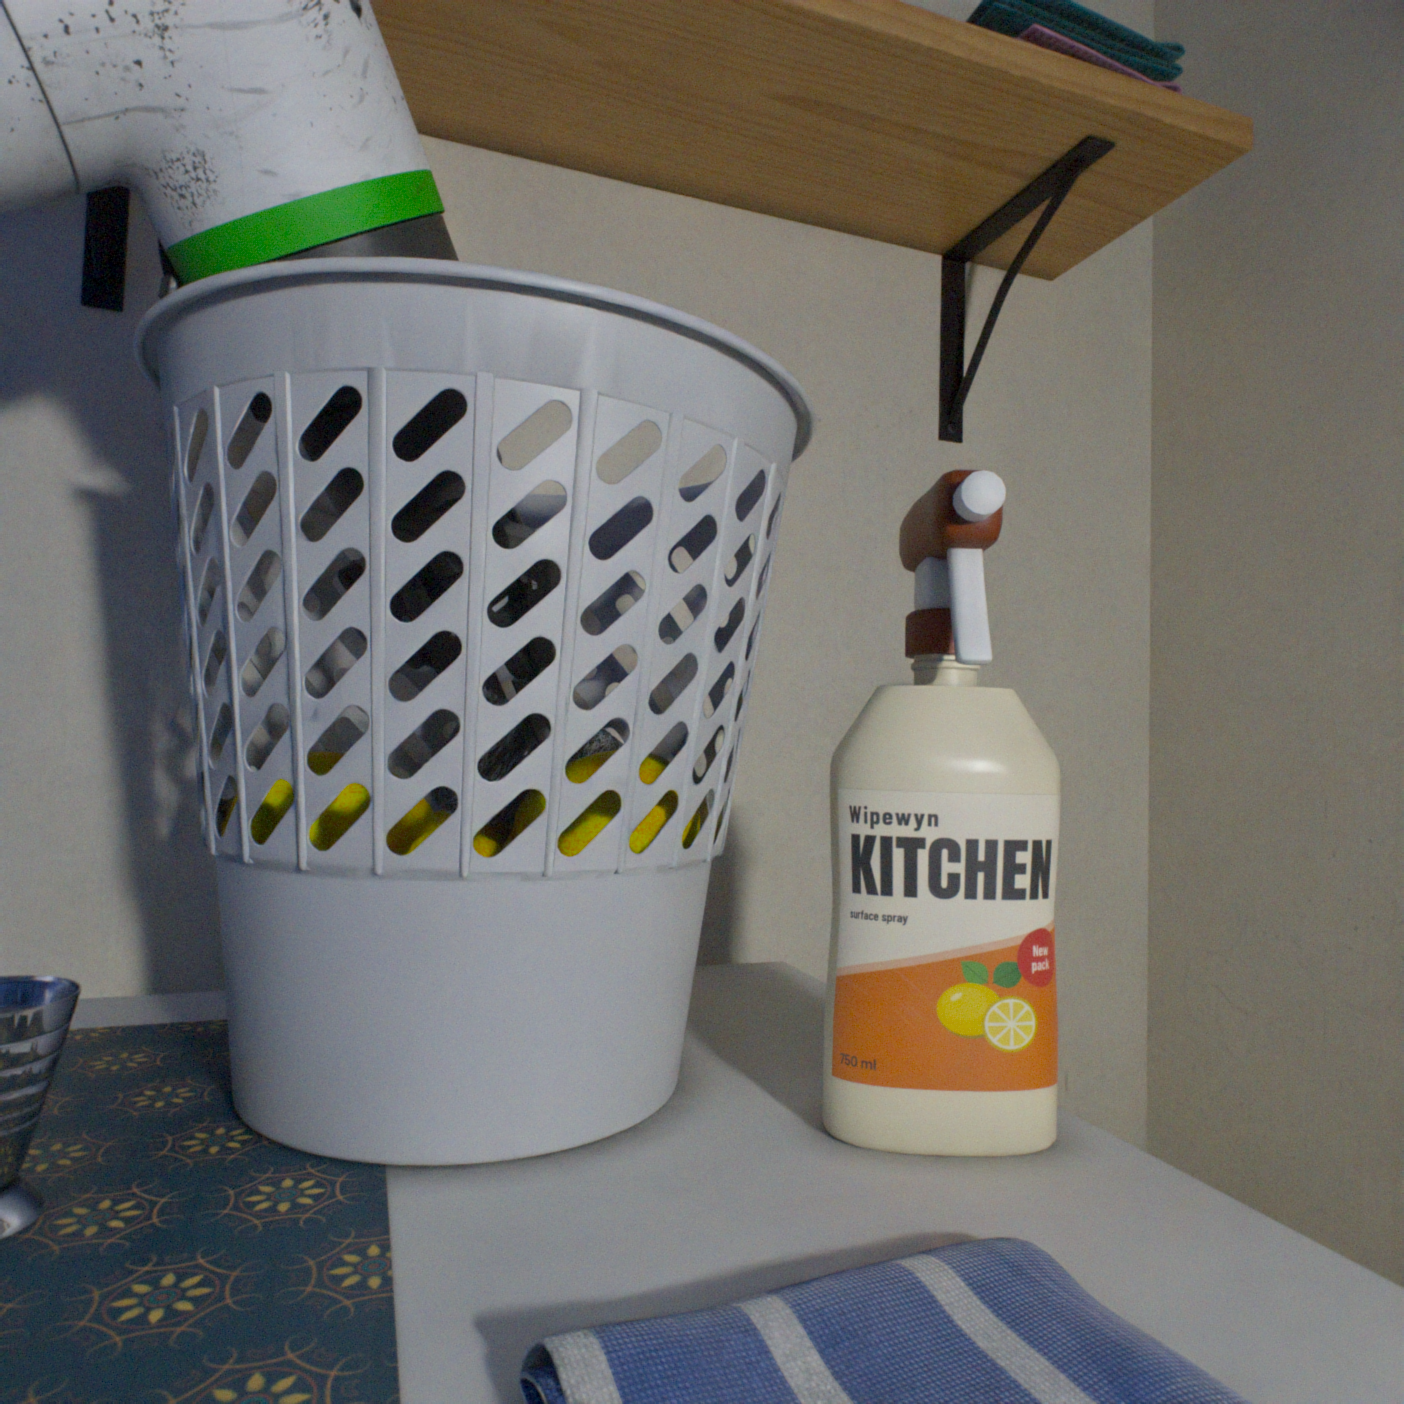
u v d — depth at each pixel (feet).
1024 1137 1.191
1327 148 2.334
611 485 1.088
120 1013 1.685
